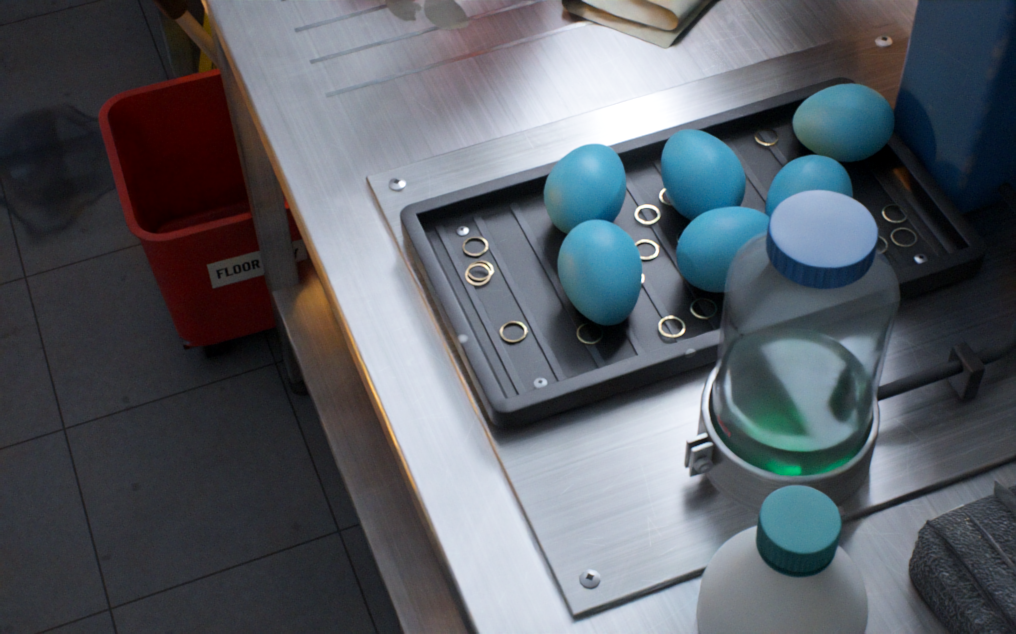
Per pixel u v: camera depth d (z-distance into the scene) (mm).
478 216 1192
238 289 2104
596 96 1294
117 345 2252
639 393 1089
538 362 1101
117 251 2371
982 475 1044
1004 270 1151
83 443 2143
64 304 2306
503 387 1088
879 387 1051
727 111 1234
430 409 1093
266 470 2105
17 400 2194
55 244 2384
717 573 800
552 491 1039
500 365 1101
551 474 1047
